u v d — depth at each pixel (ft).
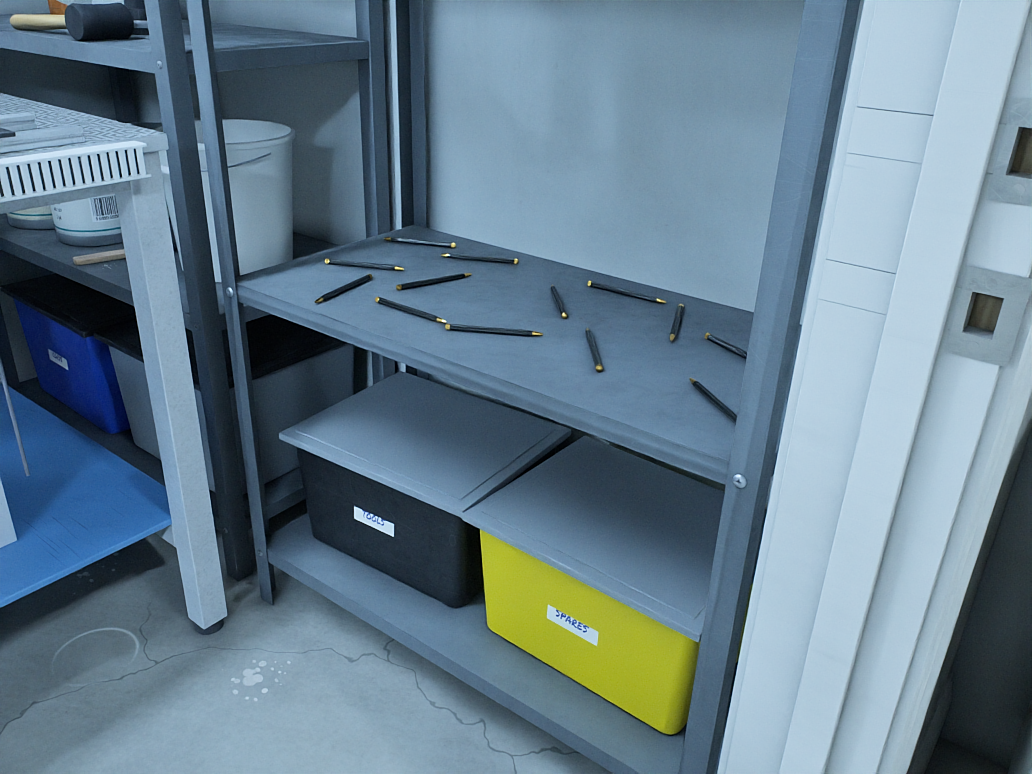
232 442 5.215
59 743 4.418
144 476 5.247
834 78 2.395
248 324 6.055
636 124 4.494
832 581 2.169
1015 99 1.622
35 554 4.546
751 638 2.462
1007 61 1.582
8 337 6.816
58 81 6.810
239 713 4.626
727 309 4.356
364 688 4.810
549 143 4.857
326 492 5.028
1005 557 4.092
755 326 2.775
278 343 5.777
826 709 2.312
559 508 4.368
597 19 4.429
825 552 2.195
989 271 1.747
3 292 6.609
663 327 4.115
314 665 4.954
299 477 5.934
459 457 4.785
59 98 6.853
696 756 3.589
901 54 1.714
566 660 4.298
